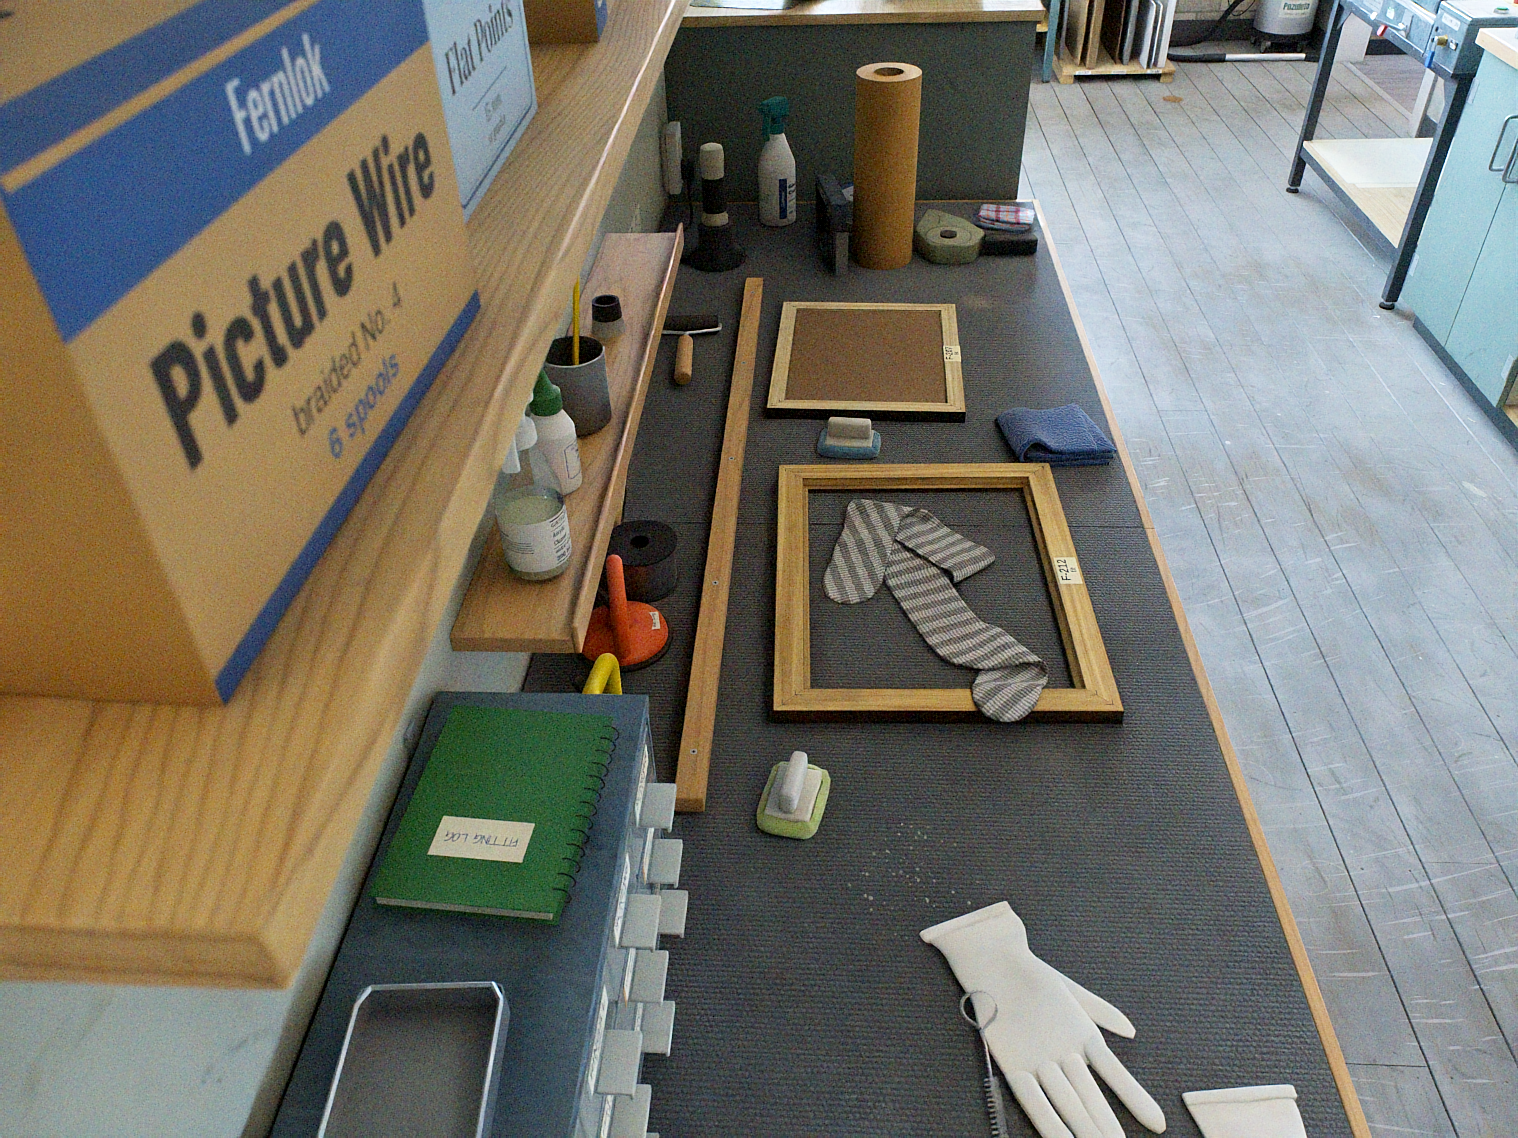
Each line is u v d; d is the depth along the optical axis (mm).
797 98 2275
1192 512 3012
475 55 488
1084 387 1768
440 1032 716
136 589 241
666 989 1000
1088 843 1106
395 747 874
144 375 228
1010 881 1076
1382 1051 1867
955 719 1228
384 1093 687
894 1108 914
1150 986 988
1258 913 1041
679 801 1141
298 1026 717
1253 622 2675
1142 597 1383
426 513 319
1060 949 1019
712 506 1556
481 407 363
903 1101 918
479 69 493
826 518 1527
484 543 1095
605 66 651
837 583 1413
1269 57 6028
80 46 251
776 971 1011
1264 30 6079
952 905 1057
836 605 1389
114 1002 530
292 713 260
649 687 1290
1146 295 3990
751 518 1532
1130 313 3890
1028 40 2185
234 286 258
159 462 234
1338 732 2404
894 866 1093
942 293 2034
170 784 245
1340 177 4221
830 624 1363
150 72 234
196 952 222
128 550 235
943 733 1222
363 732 264
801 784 1135
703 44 2223
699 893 1076
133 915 220
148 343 229
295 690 266
